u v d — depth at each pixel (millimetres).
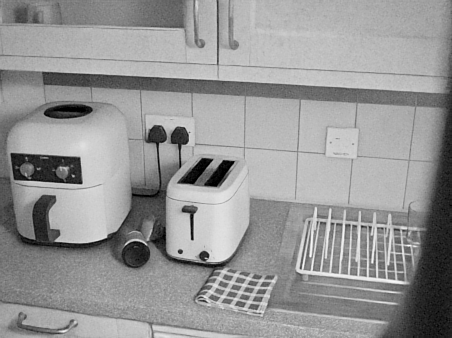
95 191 1492
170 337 1377
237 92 1723
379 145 1697
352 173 1744
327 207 1775
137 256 1456
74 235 1521
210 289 1367
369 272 1464
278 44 1334
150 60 1408
